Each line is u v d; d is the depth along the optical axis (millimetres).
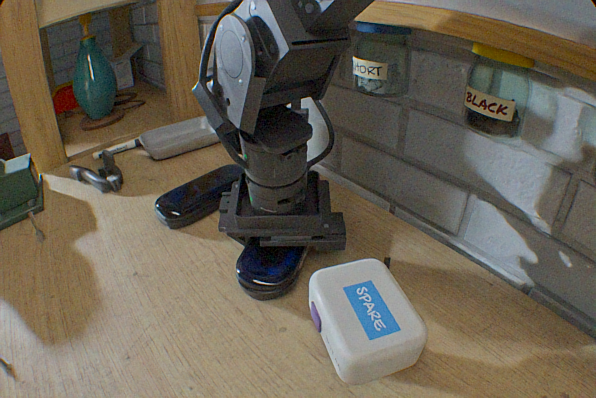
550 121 270
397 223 451
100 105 811
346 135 523
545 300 330
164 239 428
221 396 254
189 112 816
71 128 855
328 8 170
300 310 335
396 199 484
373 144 487
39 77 536
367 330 218
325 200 358
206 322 321
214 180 492
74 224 453
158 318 322
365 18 251
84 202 503
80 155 707
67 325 300
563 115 255
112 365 269
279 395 257
